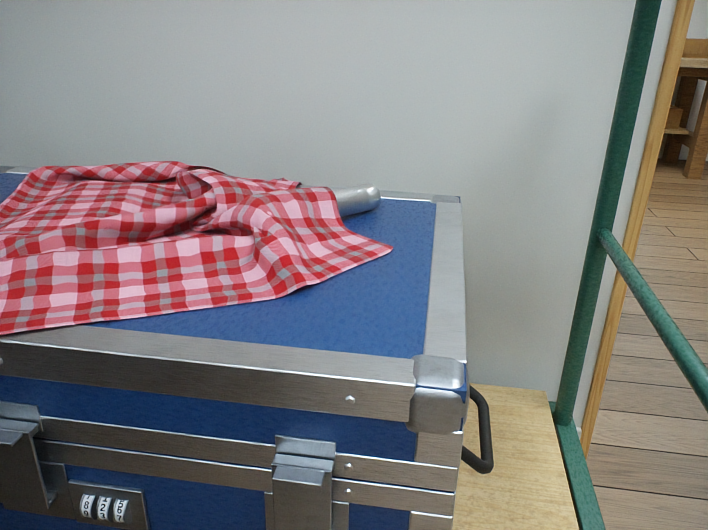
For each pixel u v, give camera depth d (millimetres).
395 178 893
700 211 2500
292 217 539
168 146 928
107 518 424
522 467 794
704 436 1165
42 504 426
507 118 833
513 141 845
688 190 2795
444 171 878
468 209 896
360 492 392
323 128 879
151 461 410
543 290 930
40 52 898
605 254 789
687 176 2991
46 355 385
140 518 431
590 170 845
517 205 882
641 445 1136
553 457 814
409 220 626
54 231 495
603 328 941
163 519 434
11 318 408
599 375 969
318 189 584
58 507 443
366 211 650
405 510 394
